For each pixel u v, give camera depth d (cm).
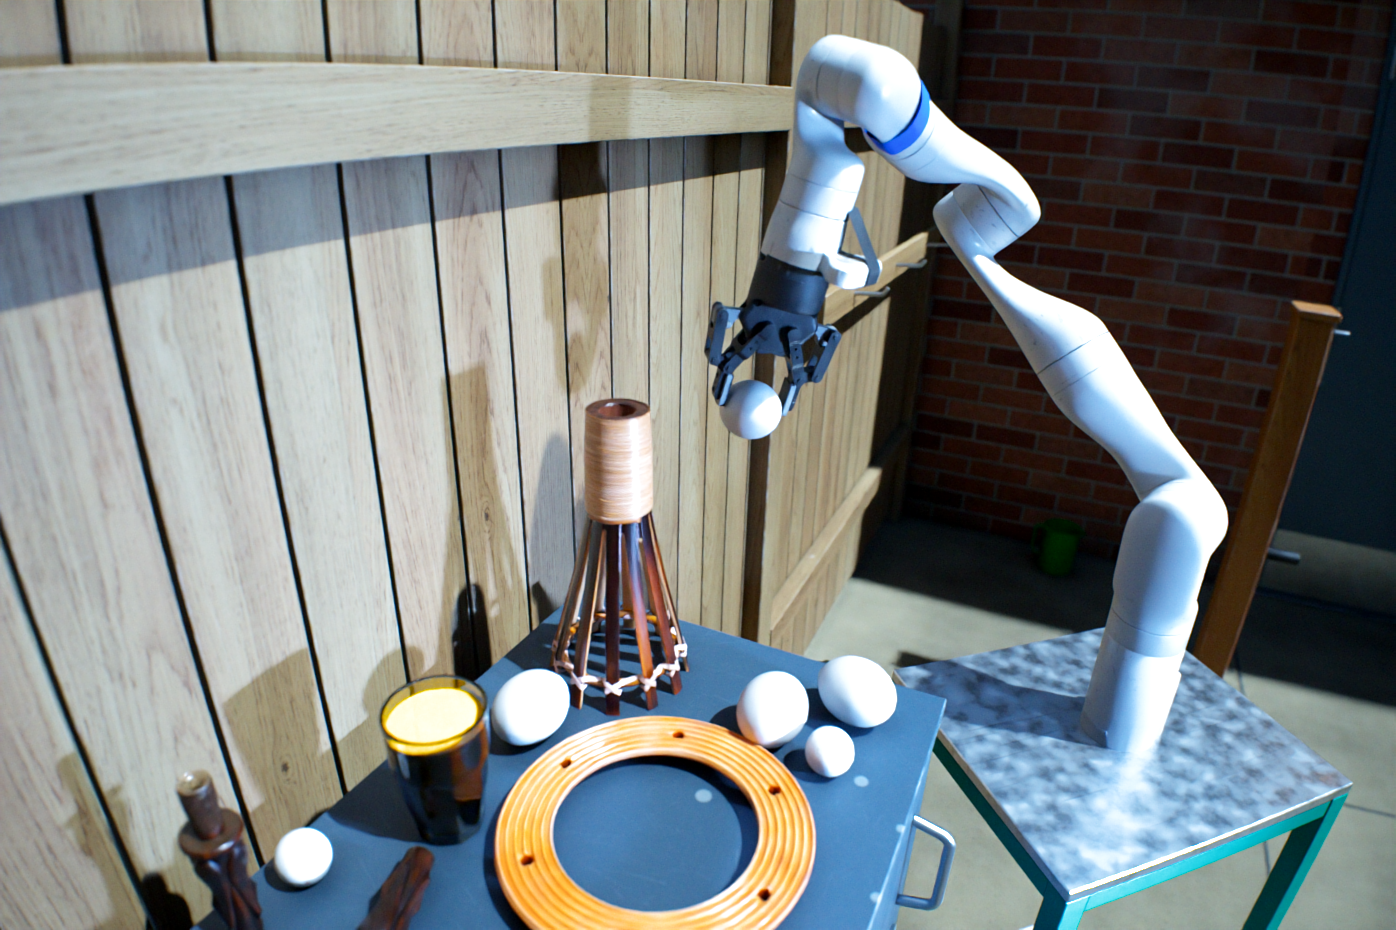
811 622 244.9
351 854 63.4
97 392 50.6
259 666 66.8
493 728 77.6
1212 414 274.4
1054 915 80.9
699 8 113.1
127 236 50.4
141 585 55.8
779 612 197.2
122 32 47.0
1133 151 257.9
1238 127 242.2
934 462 324.0
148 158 46.6
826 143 75.5
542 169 88.9
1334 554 270.0
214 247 56.4
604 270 104.1
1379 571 264.9
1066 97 260.9
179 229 53.7
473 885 61.5
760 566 176.0
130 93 44.6
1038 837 85.1
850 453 249.5
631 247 109.1
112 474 52.6
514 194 85.5
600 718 79.3
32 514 48.0
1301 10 223.4
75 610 51.5
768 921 57.5
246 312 60.7
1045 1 253.4
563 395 101.0
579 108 85.4
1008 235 95.0
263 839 69.8
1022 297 93.8
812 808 69.7
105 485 52.2
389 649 81.2
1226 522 88.3
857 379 239.5
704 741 74.2
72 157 42.5
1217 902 168.5
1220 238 255.3
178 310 54.8
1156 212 261.1
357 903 59.2
